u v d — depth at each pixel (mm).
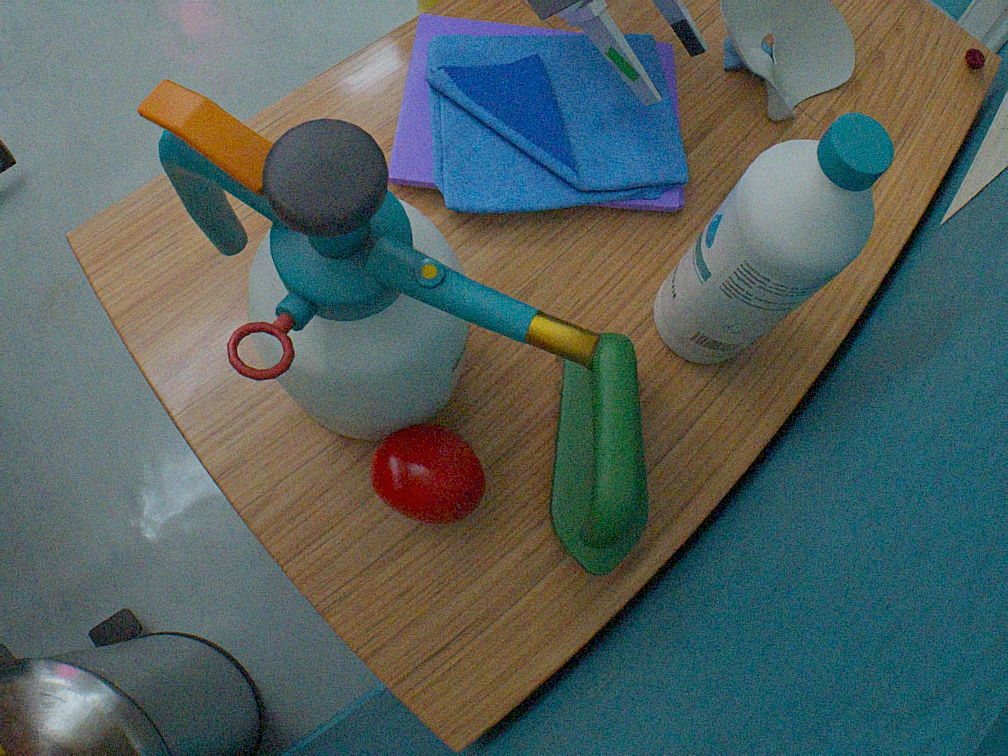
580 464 394
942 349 320
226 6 1723
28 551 854
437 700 310
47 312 1160
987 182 478
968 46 721
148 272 481
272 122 583
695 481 419
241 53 1633
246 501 384
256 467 401
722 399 460
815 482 327
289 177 248
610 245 539
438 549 379
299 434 420
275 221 294
